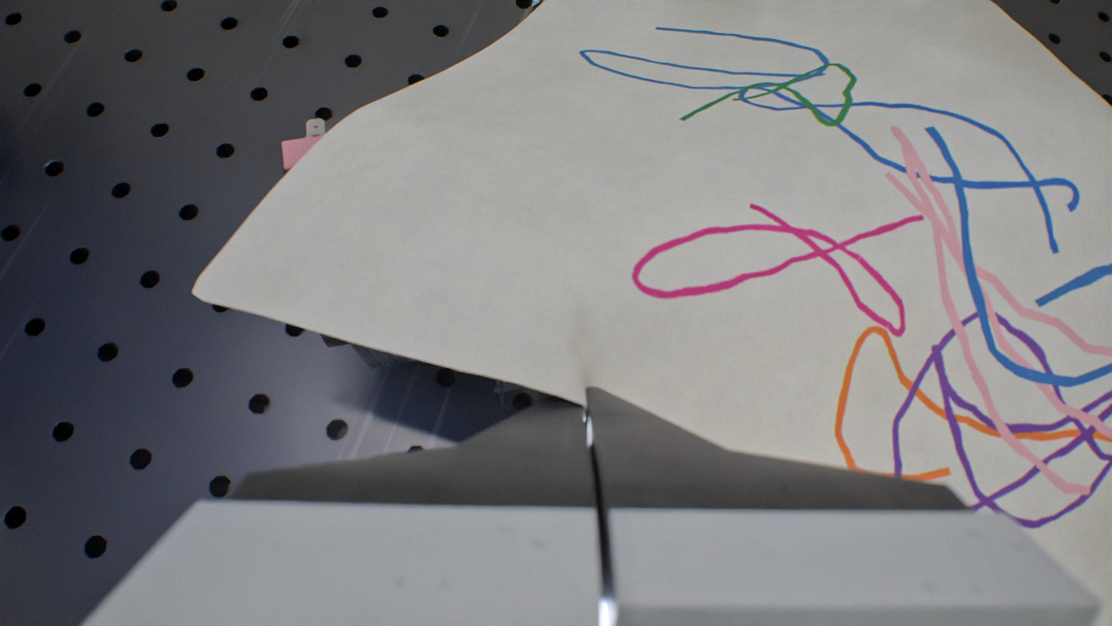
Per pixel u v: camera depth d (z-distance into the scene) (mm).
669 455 71
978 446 136
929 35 176
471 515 53
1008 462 135
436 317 105
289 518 52
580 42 213
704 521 52
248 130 203
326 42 218
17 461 163
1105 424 137
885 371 138
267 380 177
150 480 165
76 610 153
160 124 202
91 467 165
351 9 224
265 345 180
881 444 137
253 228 122
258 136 203
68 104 200
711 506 58
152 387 173
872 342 138
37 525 159
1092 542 133
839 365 137
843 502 59
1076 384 137
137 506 163
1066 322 139
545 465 67
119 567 157
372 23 222
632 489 61
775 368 134
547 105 172
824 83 170
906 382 138
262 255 117
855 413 137
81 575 156
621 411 95
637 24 223
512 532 51
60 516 160
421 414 178
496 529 51
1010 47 166
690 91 181
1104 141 148
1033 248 141
